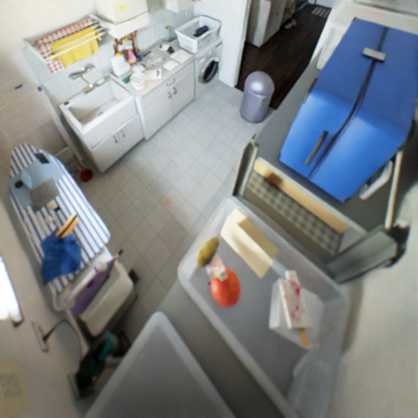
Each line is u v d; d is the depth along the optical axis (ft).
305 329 1.856
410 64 2.032
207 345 2.165
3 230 4.460
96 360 3.412
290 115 3.022
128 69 8.744
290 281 2.031
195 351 2.138
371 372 1.466
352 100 1.717
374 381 1.409
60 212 5.146
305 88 3.403
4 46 5.847
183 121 10.425
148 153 9.232
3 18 5.593
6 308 3.010
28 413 2.261
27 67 6.481
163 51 9.796
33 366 2.765
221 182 8.306
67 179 5.714
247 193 3.291
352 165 1.875
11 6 5.618
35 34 6.291
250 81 9.343
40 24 6.285
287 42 15.274
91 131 7.129
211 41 10.478
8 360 2.453
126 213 7.581
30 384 2.532
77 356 3.975
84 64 7.838
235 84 12.122
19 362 2.591
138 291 6.139
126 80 8.376
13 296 3.098
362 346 1.665
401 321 1.444
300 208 3.131
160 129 10.112
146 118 8.671
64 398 2.922
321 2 19.408
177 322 2.280
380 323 1.609
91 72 8.194
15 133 6.992
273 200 3.213
